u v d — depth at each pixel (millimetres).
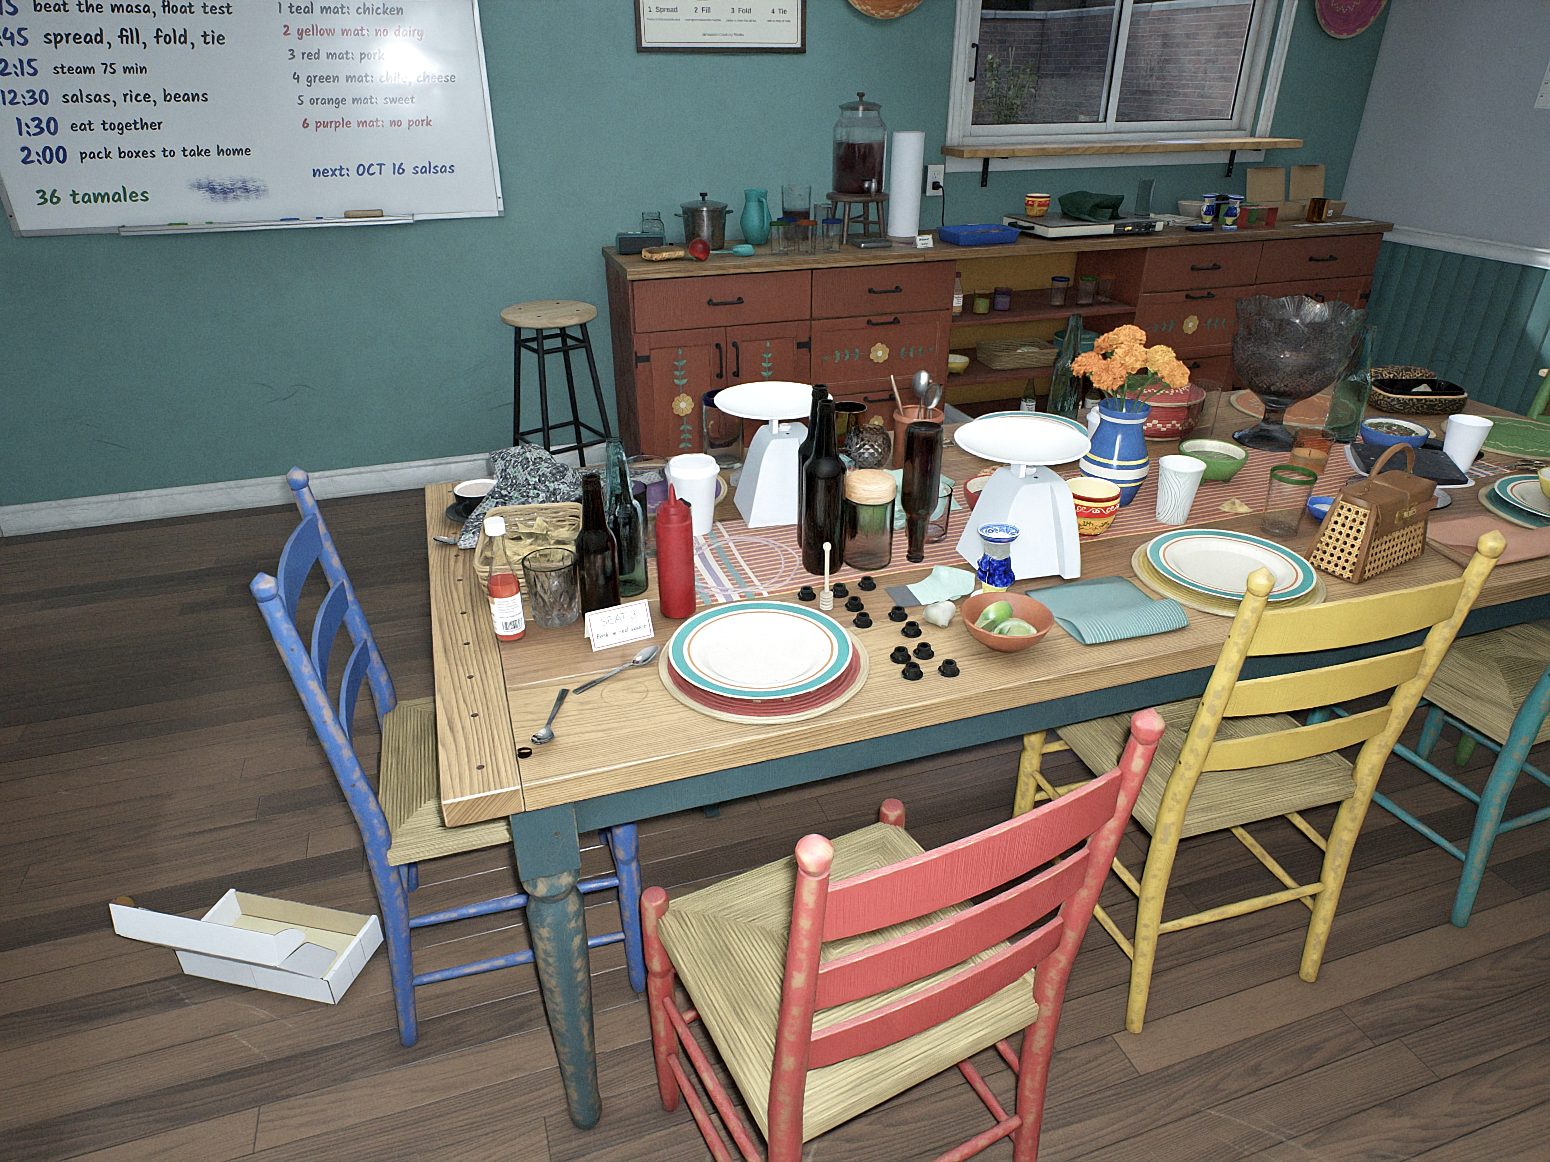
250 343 3468
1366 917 1921
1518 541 1650
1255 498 1870
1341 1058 1648
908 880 887
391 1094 1591
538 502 1737
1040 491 1528
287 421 3624
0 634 2879
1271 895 1682
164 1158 1498
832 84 3710
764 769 1319
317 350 3548
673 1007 1414
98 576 3206
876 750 1370
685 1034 1373
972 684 1313
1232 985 1779
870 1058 1153
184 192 3195
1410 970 1808
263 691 2616
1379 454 1897
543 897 1278
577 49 3385
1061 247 3778
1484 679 1850
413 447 3815
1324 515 1754
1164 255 3966
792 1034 951
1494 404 4145
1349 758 2361
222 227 3209
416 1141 1522
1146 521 1776
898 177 3819
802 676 1290
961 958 1010
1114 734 1702
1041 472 1556
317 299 3474
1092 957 1835
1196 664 1414
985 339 4406
